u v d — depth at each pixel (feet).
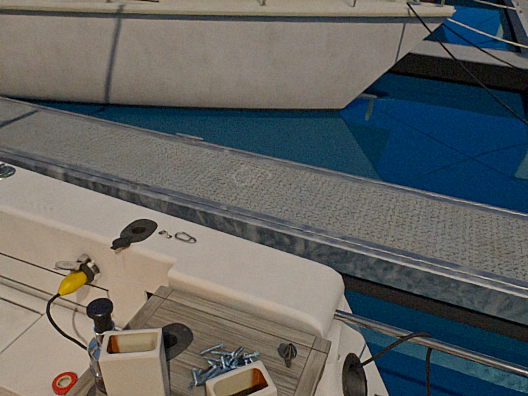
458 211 10.278
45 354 4.666
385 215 9.987
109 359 2.554
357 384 4.192
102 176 10.773
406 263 8.651
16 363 4.559
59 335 4.878
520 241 9.425
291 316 3.704
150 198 10.240
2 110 13.756
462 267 8.619
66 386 4.304
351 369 4.048
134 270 4.413
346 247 8.973
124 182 10.594
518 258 8.940
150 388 2.742
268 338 3.602
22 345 4.745
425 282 8.682
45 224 4.567
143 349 2.790
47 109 14.094
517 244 9.331
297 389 3.231
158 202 10.212
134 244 4.303
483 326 8.915
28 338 4.824
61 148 11.868
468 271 8.529
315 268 4.145
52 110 14.037
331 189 10.811
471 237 9.467
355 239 9.191
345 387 3.818
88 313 2.772
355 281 9.514
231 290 3.861
